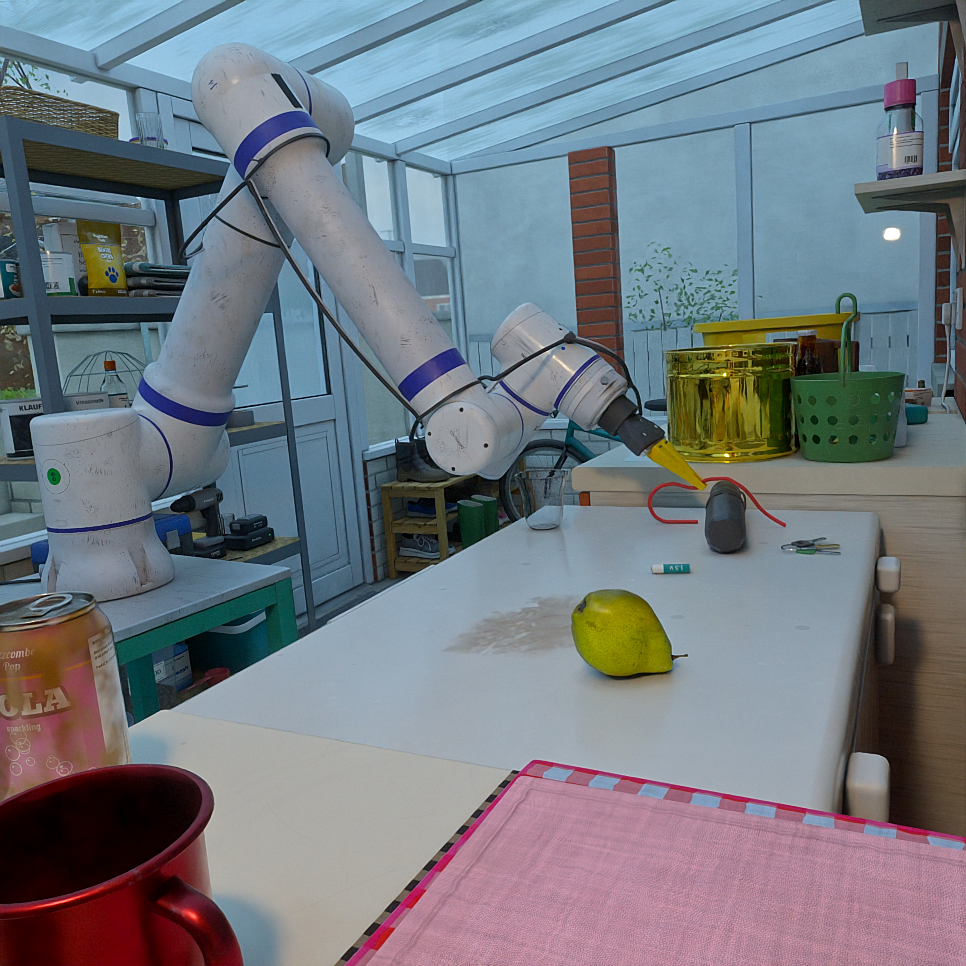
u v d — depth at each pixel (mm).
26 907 253
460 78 3451
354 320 1165
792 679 679
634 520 1276
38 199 2568
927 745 1270
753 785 530
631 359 6362
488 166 4714
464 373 1147
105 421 1296
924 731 1268
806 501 1281
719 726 610
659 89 4256
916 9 1844
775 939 321
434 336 1143
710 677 695
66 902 255
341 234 1138
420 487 4017
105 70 2757
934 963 304
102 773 334
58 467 1285
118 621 1199
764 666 709
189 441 1449
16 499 4678
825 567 970
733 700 650
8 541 2561
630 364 6372
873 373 1365
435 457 1138
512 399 1241
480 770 473
